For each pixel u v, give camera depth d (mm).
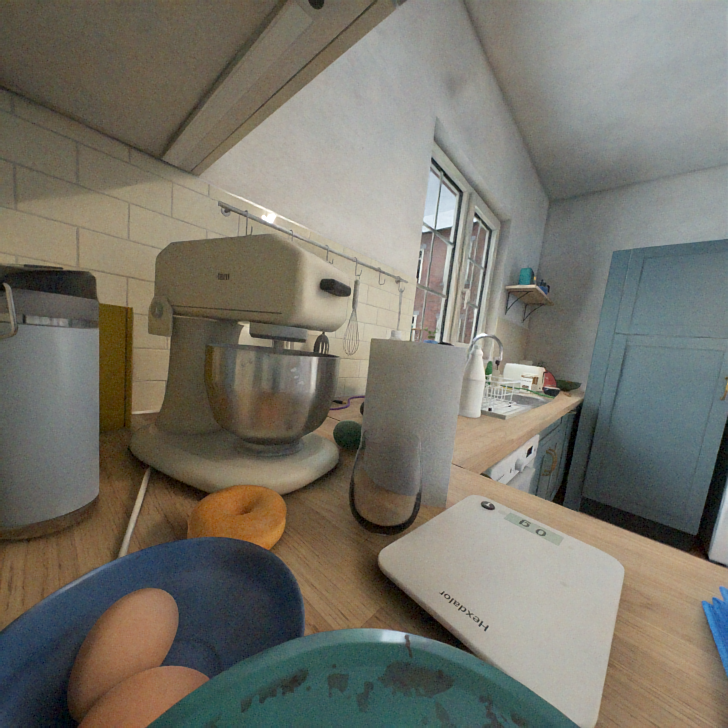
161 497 357
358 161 1034
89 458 296
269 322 390
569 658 198
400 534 337
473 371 1009
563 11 1337
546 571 278
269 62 358
